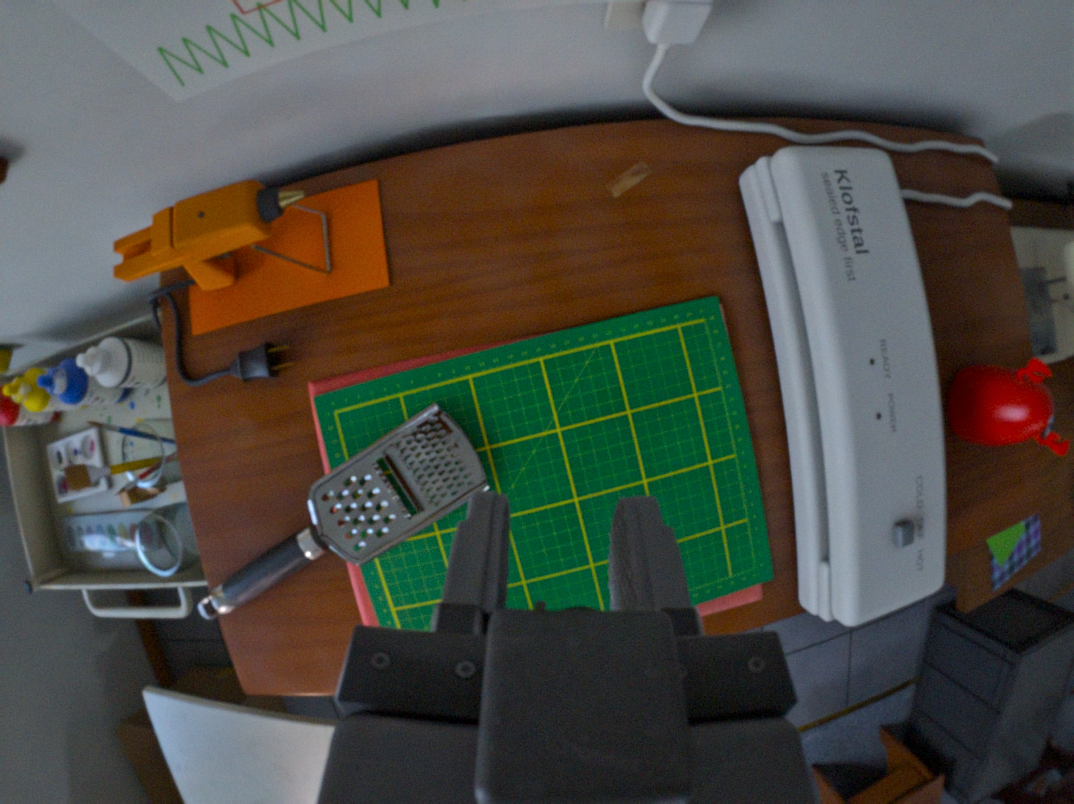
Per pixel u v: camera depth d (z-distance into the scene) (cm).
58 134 20.1
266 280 35.3
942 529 30.4
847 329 29.7
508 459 36.1
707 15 22.1
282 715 37.5
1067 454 54.8
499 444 36.1
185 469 35.8
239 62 14.7
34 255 32.4
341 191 35.3
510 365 35.9
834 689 131.6
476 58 28.2
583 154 35.8
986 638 104.3
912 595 30.5
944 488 30.4
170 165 29.8
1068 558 134.1
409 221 35.7
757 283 36.5
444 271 35.9
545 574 36.4
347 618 36.5
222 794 37.0
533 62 29.7
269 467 36.0
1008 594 123.7
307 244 35.3
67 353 50.6
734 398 36.4
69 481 36.7
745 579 36.9
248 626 36.3
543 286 36.1
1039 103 29.9
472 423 36.0
